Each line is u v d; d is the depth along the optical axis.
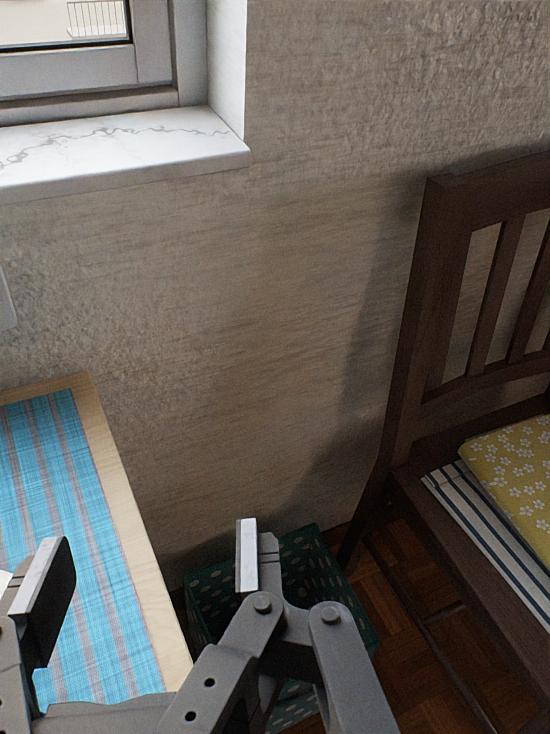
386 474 0.994
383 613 1.280
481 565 0.869
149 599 0.512
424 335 0.819
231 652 0.150
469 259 0.915
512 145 0.795
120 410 0.811
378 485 1.030
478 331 0.912
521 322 0.947
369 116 0.671
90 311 0.685
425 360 0.852
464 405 1.223
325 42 0.593
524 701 1.175
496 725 1.142
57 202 0.585
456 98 0.706
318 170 0.690
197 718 0.134
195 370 0.822
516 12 0.664
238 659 0.147
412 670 1.202
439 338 0.878
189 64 0.650
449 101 0.704
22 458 0.603
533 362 1.011
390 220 0.791
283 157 0.659
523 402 1.105
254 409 0.935
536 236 0.949
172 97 0.666
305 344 0.884
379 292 0.877
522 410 1.091
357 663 0.150
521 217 0.809
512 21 0.669
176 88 0.666
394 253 0.836
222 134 0.630
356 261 0.814
